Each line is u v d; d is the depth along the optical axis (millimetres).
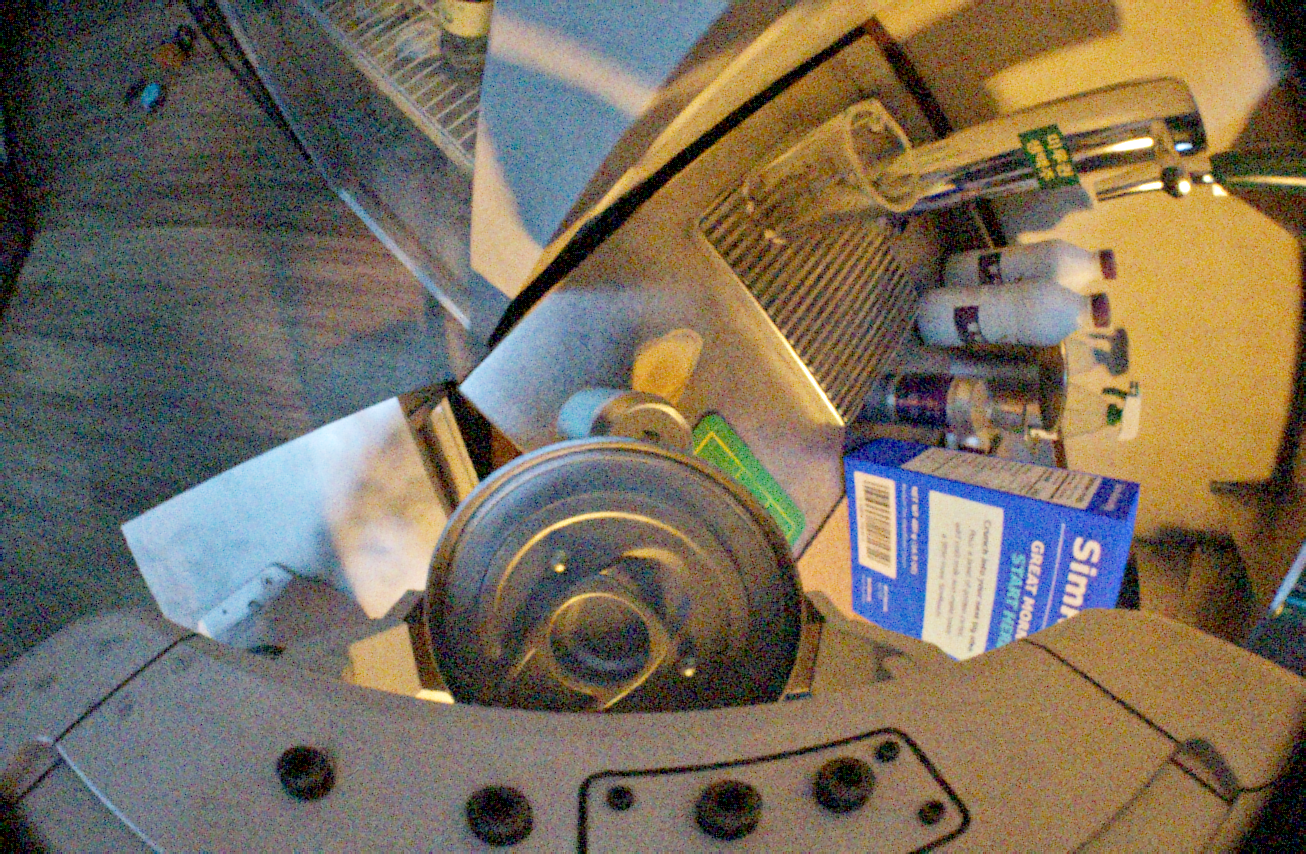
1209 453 311
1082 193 338
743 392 421
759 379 426
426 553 400
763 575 74
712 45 69
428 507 398
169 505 294
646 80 78
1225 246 171
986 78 340
